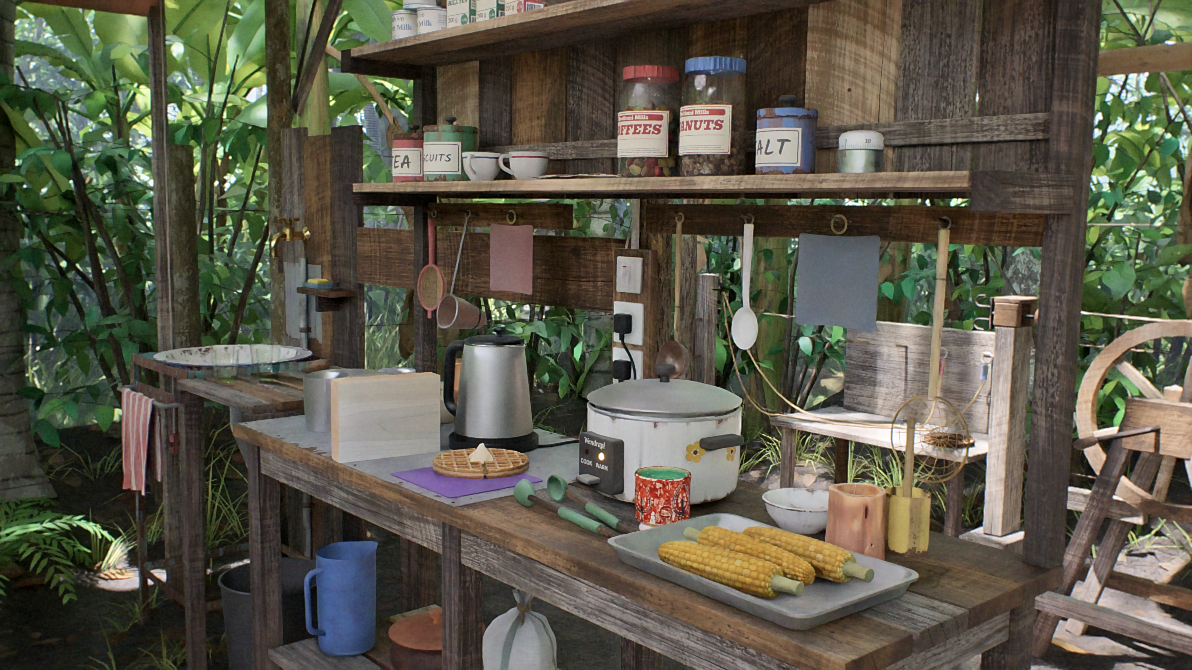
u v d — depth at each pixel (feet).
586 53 7.001
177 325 11.275
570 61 7.128
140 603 10.664
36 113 12.539
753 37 5.942
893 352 13.013
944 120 5.056
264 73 25.821
